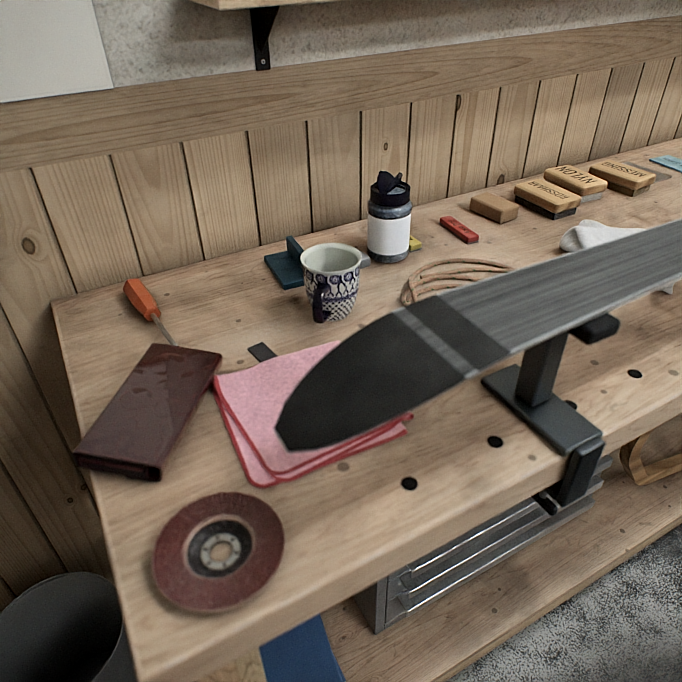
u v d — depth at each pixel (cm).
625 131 137.0
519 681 124.3
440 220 108.1
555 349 60.9
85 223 85.7
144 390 66.1
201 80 82.9
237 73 84.8
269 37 84.3
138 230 90.3
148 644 46.0
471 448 62.4
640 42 123.2
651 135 142.9
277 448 62.3
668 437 149.5
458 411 67.2
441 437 63.8
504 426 65.0
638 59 125.8
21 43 69.8
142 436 60.4
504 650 129.7
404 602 103.5
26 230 82.1
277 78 88.2
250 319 83.7
